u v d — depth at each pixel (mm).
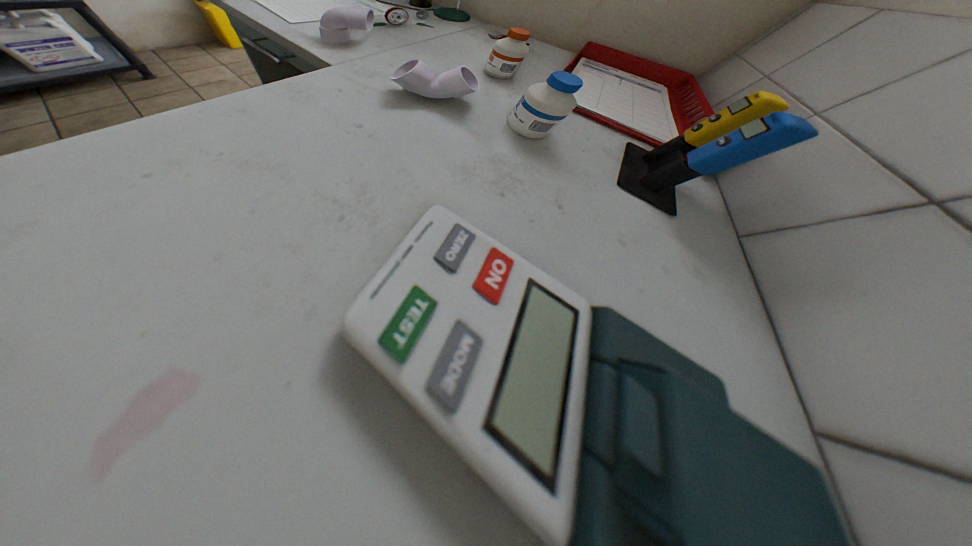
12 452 97
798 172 247
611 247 218
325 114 293
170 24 1482
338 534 96
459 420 106
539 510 92
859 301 161
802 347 168
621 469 96
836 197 208
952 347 127
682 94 526
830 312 168
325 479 104
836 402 143
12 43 937
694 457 86
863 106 239
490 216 221
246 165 219
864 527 115
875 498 118
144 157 208
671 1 523
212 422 111
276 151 237
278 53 598
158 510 93
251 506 97
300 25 500
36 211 163
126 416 108
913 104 208
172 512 93
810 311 176
